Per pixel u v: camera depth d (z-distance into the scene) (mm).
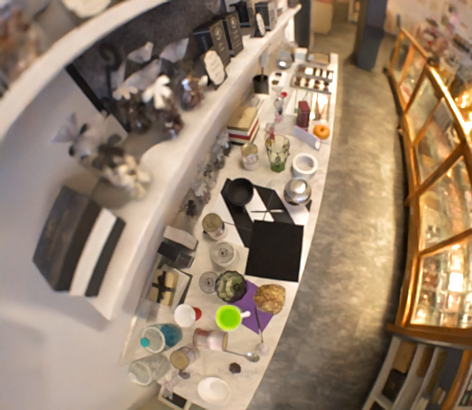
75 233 229
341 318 1297
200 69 527
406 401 546
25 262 244
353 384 1029
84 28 106
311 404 1029
